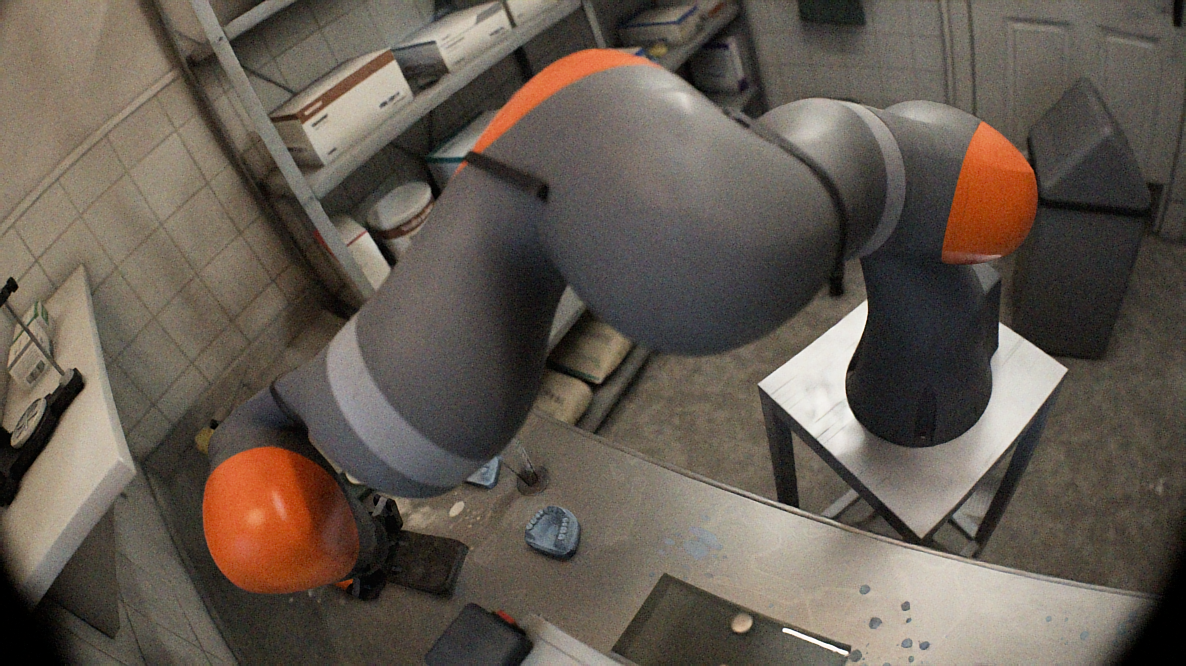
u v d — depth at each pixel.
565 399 1.844
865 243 0.424
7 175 0.749
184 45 1.043
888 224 0.425
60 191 0.860
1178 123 1.304
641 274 0.285
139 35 0.948
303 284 1.397
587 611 0.653
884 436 0.743
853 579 0.570
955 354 0.639
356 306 1.392
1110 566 0.941
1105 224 1.152
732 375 1.998
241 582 0.342
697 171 0.283
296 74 1.284
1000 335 0.786
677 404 1.984
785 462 1.012
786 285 0.293
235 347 1.262
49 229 0.849
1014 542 1.160
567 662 0.334
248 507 0.353
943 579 0.519
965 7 1.683
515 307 0.363
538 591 0.695
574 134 0.313
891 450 0.730
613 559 0.703
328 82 1.155
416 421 0.327
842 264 2.053
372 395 0.328
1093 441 1.233
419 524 0.835
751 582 0.617
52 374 0.511
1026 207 0.471
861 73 2.156
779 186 0.298
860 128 0.401
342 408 0.335
